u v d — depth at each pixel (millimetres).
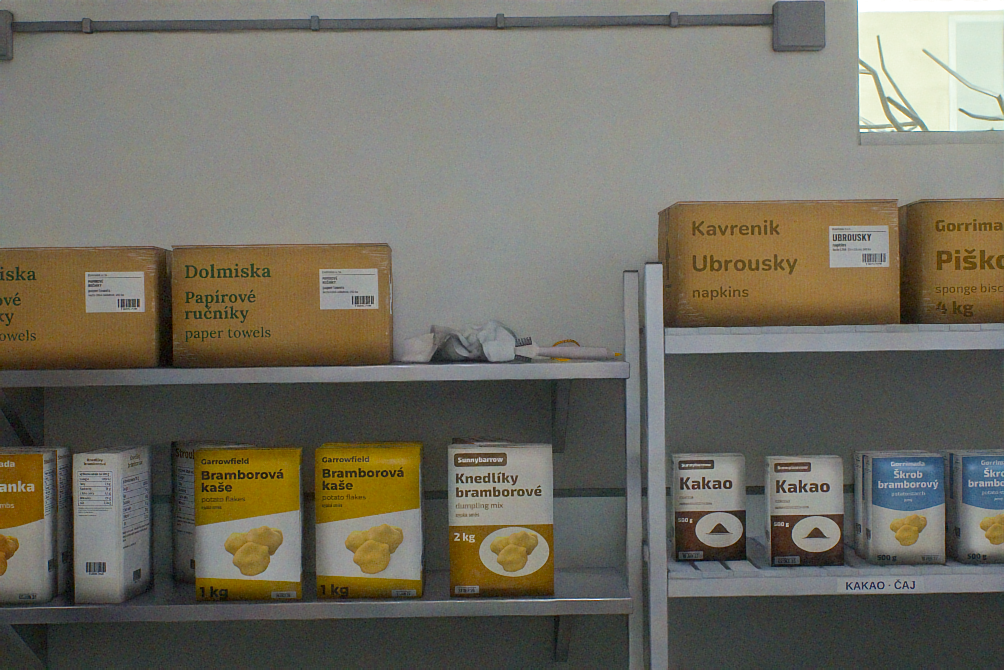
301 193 3312
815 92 3326
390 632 3319
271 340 2964
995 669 3337
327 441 3316
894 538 2885
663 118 3322
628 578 3271
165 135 3308
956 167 3330
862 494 2959
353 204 3314
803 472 2879
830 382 3329
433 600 2940
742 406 3327
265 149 3311
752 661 3330
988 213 2888
